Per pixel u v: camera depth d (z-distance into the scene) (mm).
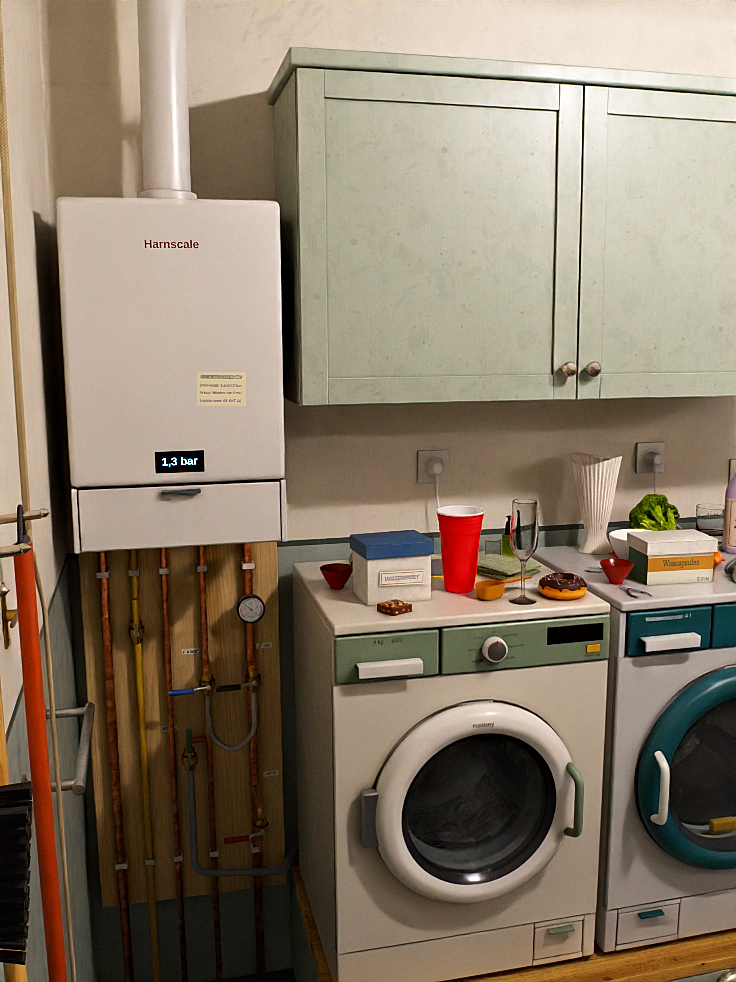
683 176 2099
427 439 2417
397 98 1916
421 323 2013
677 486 2610
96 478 1904
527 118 1994
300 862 2441
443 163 1968
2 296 1389
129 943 2363
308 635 2132
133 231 1844
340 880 1931
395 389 2015
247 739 2295
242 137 2190
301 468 2352
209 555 2275
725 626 2044
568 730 1999
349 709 1873
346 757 1889
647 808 2038
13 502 1415
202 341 1910
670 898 2137
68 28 2065
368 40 2220
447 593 2054
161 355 1895
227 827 2400
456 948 2026
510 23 2292
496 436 2460
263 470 1982
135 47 2104
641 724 2039
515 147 1998
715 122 2096
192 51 2133
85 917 2210
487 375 2067
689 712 2010
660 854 2109
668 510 2425
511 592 2059
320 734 2033
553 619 1946
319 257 1932
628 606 1981
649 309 2132
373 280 1974
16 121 1619
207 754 2333
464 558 2031
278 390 1962
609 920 2109
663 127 2069
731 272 2165
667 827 2043
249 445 1966
